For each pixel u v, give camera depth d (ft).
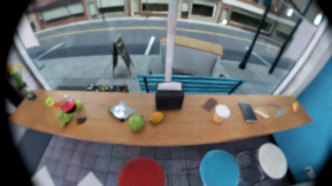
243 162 4.160
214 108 2.653
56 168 3.017
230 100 2.914
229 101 2.881
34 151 3.124
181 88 2.476
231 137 2.076
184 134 2.087
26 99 2.105
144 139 1.935
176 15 2.010
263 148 2.699
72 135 1.738
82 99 2.461
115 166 3.726
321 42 2.081
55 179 2.692
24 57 2.060
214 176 2.169
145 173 2.139
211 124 2.299
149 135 2.007
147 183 1.983
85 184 2.926
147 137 1.972
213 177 2.152
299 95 3.569
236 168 2.295
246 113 2.500
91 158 3.754
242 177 3.663
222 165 2.364
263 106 2.827
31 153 2.997
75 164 3.396
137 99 2.667
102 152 4.046
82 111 2.197
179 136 2.047
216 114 2.206
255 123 2.361
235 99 2.961
